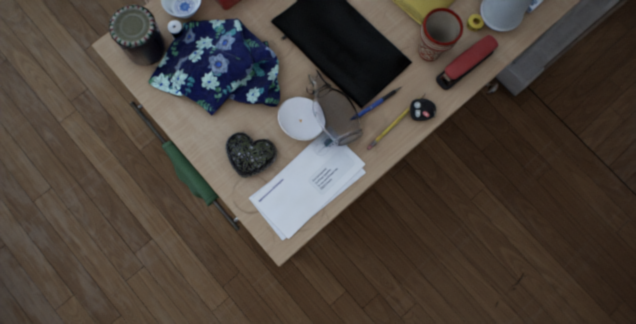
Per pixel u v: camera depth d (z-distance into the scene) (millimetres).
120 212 1781
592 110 1912
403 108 1112
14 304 1706
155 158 1825
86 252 1749
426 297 1749
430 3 1139
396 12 1160
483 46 1093
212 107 1082
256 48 1093
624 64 1956
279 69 1123
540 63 1677
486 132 1882
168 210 1787
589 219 1824
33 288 1718
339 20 1135
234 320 1715
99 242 1757
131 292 1725
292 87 1115
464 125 1885
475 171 1849
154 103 1098
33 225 1762
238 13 1148
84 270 1735
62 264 1738
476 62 1082
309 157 1080
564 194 1841
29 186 1791
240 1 1155
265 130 1092
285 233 1044
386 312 1735
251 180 1068
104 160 1818
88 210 1779
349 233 1788
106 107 1860
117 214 1779
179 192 1801
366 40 1128
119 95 1871
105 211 1780
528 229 1810
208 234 1773
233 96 1092
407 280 1760
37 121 1841
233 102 1104
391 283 1756
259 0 1157
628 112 1915
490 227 1807
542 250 1795
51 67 1886
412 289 1754
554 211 1826
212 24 1122
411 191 1826
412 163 1849
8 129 1832
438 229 1800
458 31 1041
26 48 1900
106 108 1859
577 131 1893
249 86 1095
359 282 1753
